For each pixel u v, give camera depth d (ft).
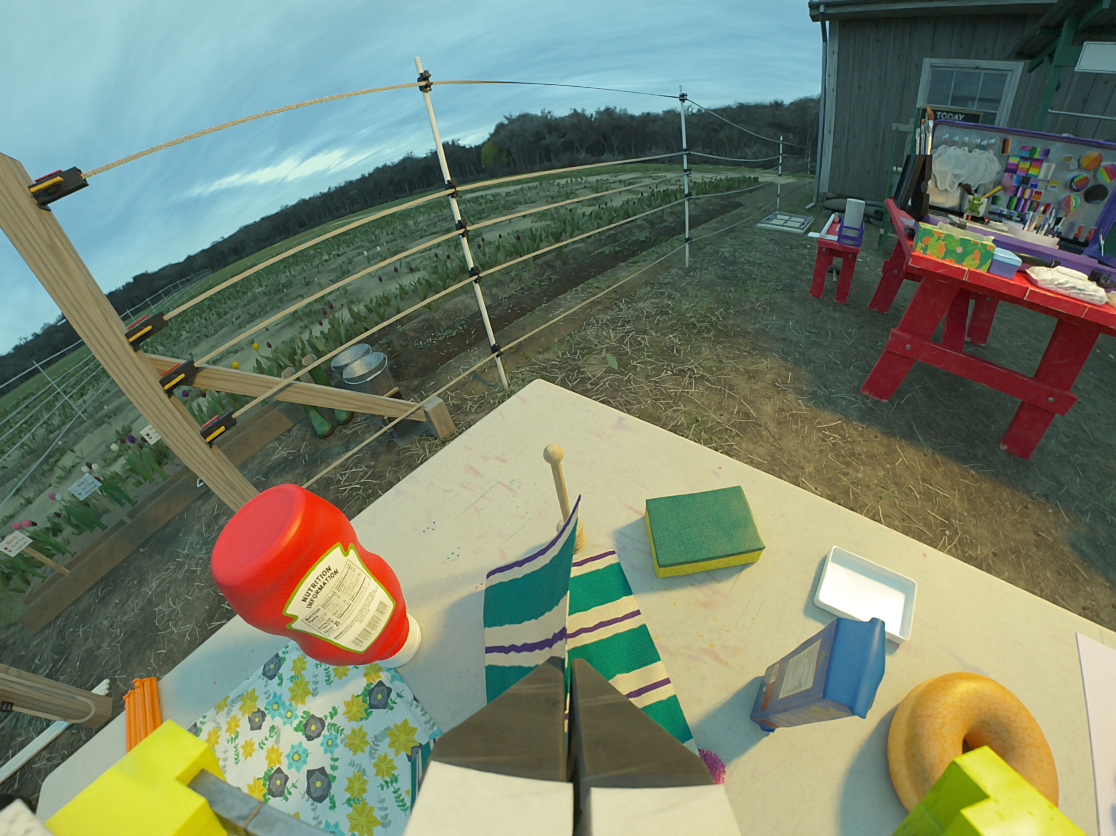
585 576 0.811
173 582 3.505
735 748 0.466
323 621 0.476
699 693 0.564
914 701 0.364
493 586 0.694
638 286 8.374
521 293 8.509
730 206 15.703
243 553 0.385
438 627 0.757
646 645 0.652
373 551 0.951
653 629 0.688
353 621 0.530
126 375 1.825
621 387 5.373
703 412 4.659
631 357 5.973
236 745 0.500
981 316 4.384
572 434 1.209
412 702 0.616
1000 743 0.246
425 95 2.981
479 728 0.191
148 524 4.299
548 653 0.432
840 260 8.772
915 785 0.267
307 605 0.439
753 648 0.605
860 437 3.763
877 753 0.371
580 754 0.177
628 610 0.728
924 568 0.598
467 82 3.168
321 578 0.461
